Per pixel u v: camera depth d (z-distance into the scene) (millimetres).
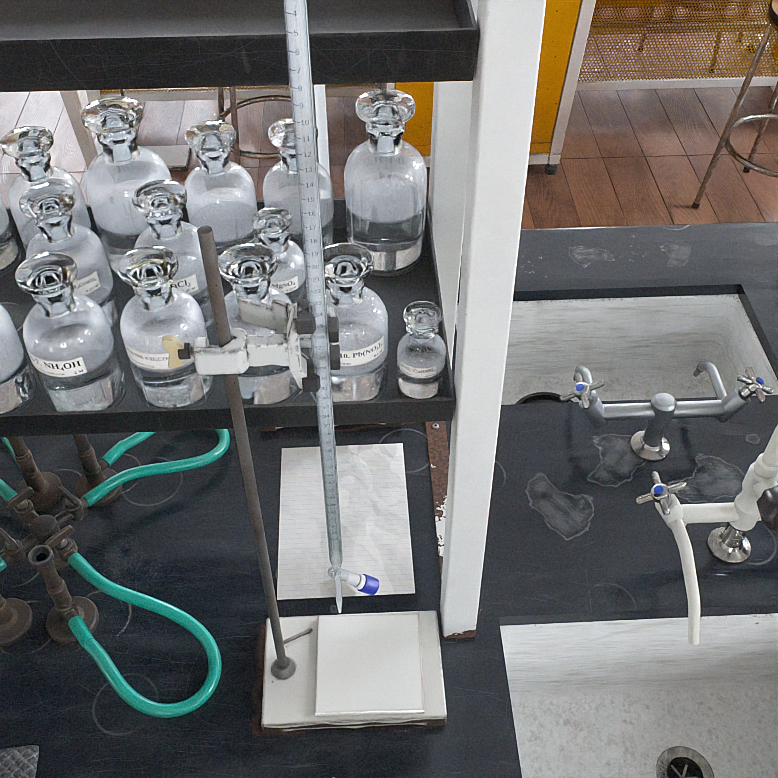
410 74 633
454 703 1026
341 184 3110
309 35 603
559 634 1134
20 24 688
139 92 3094
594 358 1619
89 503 1146
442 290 1124
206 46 606
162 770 975
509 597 1117
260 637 1081
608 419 1216
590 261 1556
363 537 1176
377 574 1138
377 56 619
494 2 581
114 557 1156
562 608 1107
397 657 1030
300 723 986
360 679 1013
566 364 1626
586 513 1202
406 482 1237
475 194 676
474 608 1041
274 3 713
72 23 689
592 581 1133
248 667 1055
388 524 1189
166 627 1090
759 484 1046
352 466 1254
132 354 813
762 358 1442
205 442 1284
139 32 680
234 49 609
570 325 1561
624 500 1217
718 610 1115
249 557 1156
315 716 991
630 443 1282
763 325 1448
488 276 726
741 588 1126
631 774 1170
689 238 1600
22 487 1215
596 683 1229
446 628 1066
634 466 1256
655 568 1146
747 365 1494
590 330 1572
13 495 1147
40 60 609
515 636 1132
